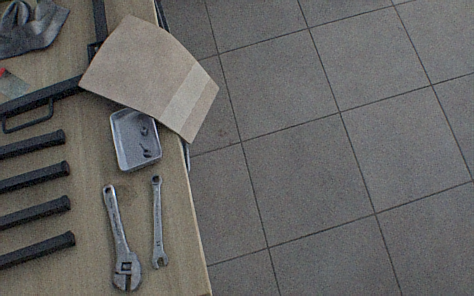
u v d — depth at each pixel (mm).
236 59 2265
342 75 2169
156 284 982
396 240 1860
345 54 2210
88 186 1085
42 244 1019
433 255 1819
